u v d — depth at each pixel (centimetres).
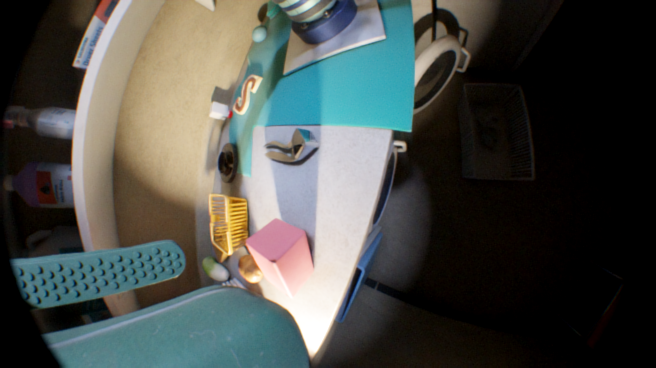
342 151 28.1
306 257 26.0
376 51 24.8
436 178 88.7
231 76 54.4
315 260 29.8
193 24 33.3
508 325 39.9
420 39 64.1
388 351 45.9
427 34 58.4
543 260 38.3
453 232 79.4
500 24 31.5
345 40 27.4
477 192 73.0
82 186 9.9
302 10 23.2
